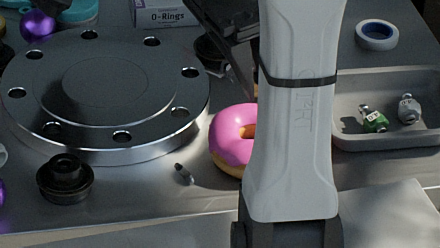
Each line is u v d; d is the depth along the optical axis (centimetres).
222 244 104.0
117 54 129.8
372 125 119.2
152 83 125.2
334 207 83.8
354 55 133.2
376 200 108.4
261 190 83.2
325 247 84.7
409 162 117.6
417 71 125.8
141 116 120.6
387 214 106.8
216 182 115.7
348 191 109.5
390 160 117.9
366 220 106.2
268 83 80.0
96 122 119.9
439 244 103.3
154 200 113.7
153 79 125.8
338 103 125.4
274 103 80.2
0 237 110.1
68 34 133.4
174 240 104.6
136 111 121.3
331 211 83.8
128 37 132.7
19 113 121.6
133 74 126.6
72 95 123.7
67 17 135.6
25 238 110.6
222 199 113.6
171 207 112.8
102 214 112.1
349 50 134.0
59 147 117.6
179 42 135.8
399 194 109.0
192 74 128.2
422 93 126.4
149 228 105.9
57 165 113.3
